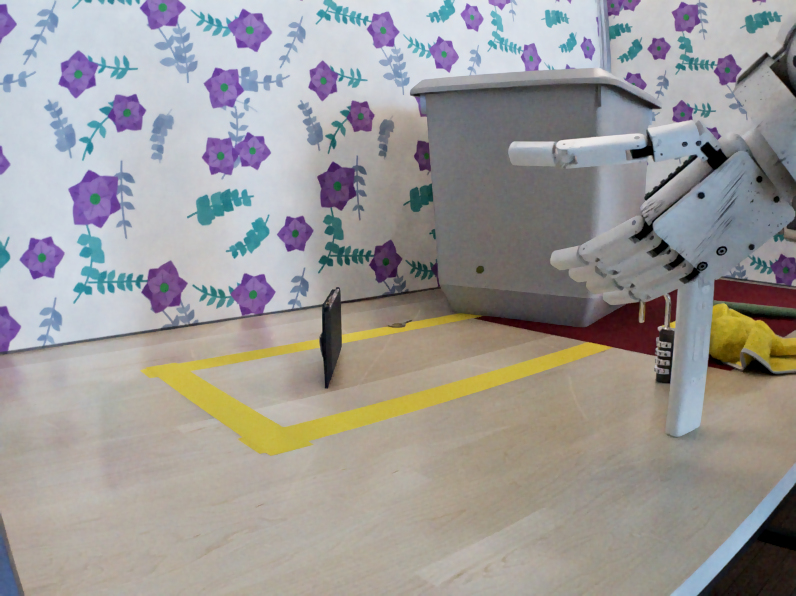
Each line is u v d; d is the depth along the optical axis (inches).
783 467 16.43
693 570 12.15
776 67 14.30
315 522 15.27
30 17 28.29
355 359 29.96
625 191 37.01
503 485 17.12
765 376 25.10
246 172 37.94
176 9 33.54
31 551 12.74
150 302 35.14
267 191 38.99
